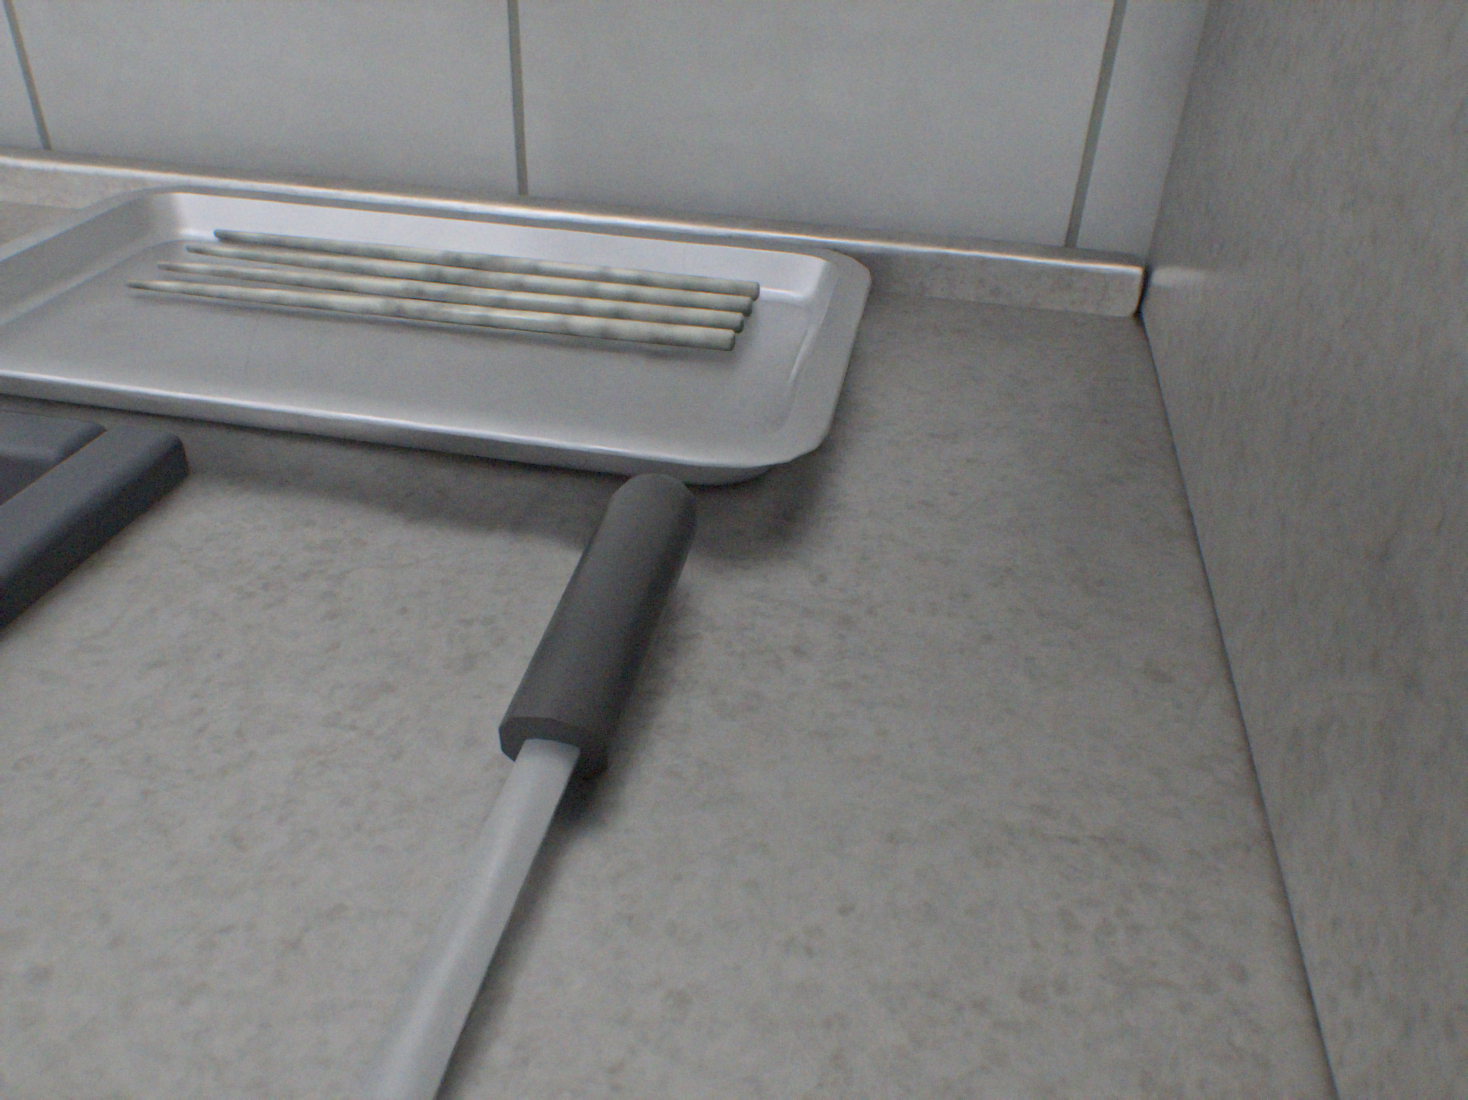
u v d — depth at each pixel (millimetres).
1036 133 498
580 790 257
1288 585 260
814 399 377
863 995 216
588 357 443
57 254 484
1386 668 203
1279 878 242
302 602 312
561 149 544
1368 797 203
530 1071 201
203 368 425
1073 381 444
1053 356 463
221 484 361
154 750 263
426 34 528
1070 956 224
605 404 411
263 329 456
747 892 235
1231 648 296
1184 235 429
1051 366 455
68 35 563
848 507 361
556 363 438
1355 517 227
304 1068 200
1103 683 294
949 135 506
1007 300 507
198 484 361
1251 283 328
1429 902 176
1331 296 260
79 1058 201
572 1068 202
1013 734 277
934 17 482
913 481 376
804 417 366
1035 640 308
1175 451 399
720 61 509
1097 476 383
